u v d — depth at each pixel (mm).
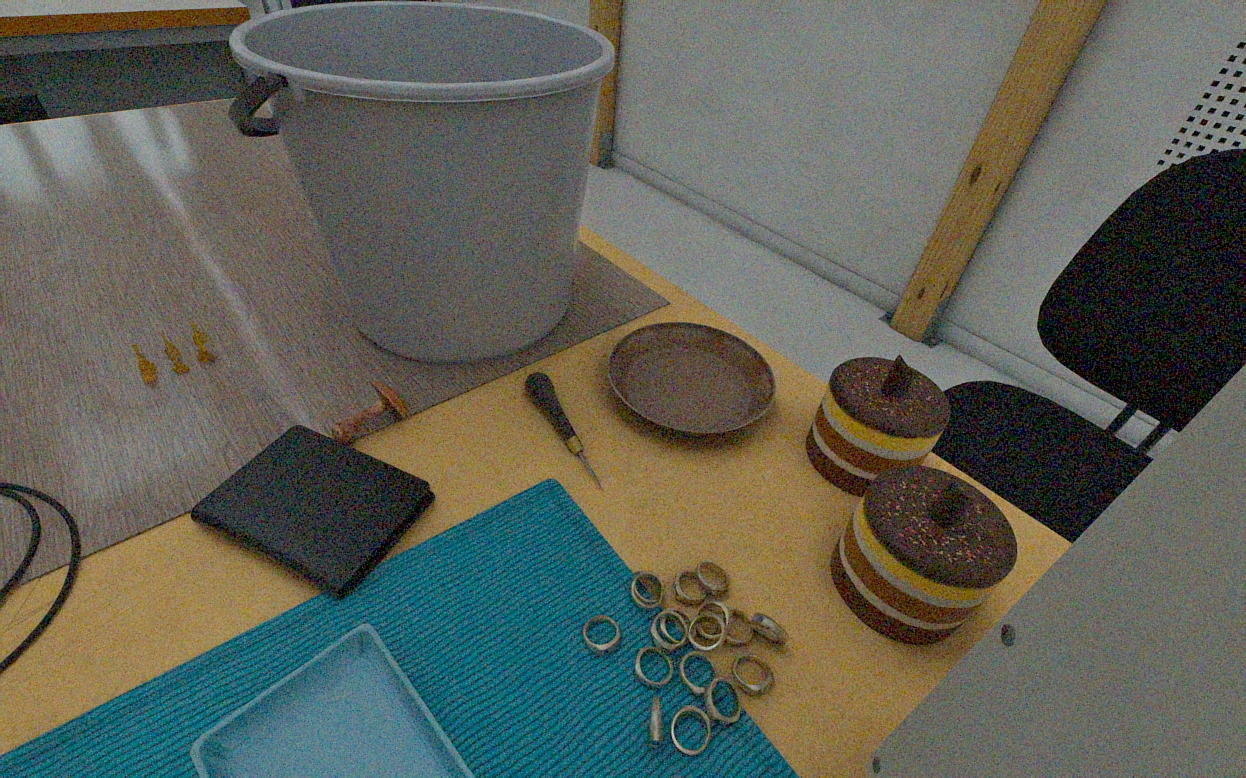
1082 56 1435
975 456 870
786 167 2185
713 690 333
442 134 378
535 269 492
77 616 340
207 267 620
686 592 380
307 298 592
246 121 419
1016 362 1809
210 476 419
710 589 373
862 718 330
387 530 379
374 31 537
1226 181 738
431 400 494
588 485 441
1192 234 774
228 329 545
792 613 375
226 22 1587
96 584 356
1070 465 871
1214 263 766
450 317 487
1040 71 1434
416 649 338
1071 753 165
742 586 387
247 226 692
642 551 401
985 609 387
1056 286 888
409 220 420
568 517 414
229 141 880
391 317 493
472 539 395
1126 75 1388
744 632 363
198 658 326
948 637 370
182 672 320
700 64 2308
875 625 367
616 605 367
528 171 424
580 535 404
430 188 403
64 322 535
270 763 286
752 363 542
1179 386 818
